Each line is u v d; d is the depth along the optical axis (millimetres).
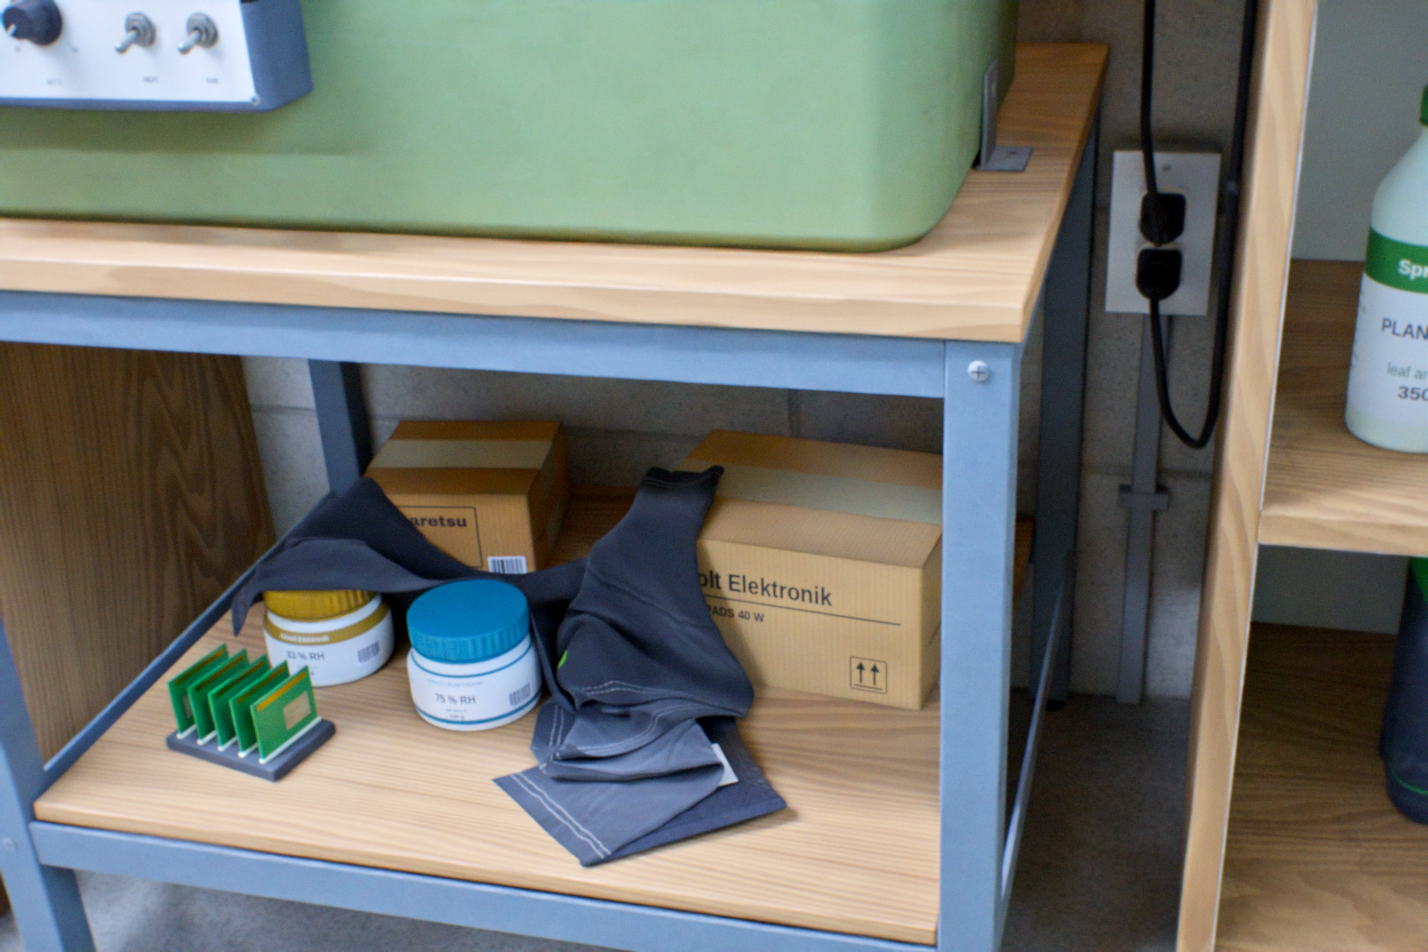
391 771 1068
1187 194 1151
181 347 859
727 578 1106
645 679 1111
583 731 1066
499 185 816
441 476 1265
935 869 961
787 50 749
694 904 954
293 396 1463
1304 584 1293
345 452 1434
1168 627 1352
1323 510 856
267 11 762
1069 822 1252
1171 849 1220
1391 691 1113
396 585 1139
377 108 813
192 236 869
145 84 782
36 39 780
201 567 1423
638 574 1113
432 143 814
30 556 1210
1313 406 965
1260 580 1301
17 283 859
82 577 1269
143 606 1348
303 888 1020
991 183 885
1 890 1209
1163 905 1168
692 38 757
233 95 773
